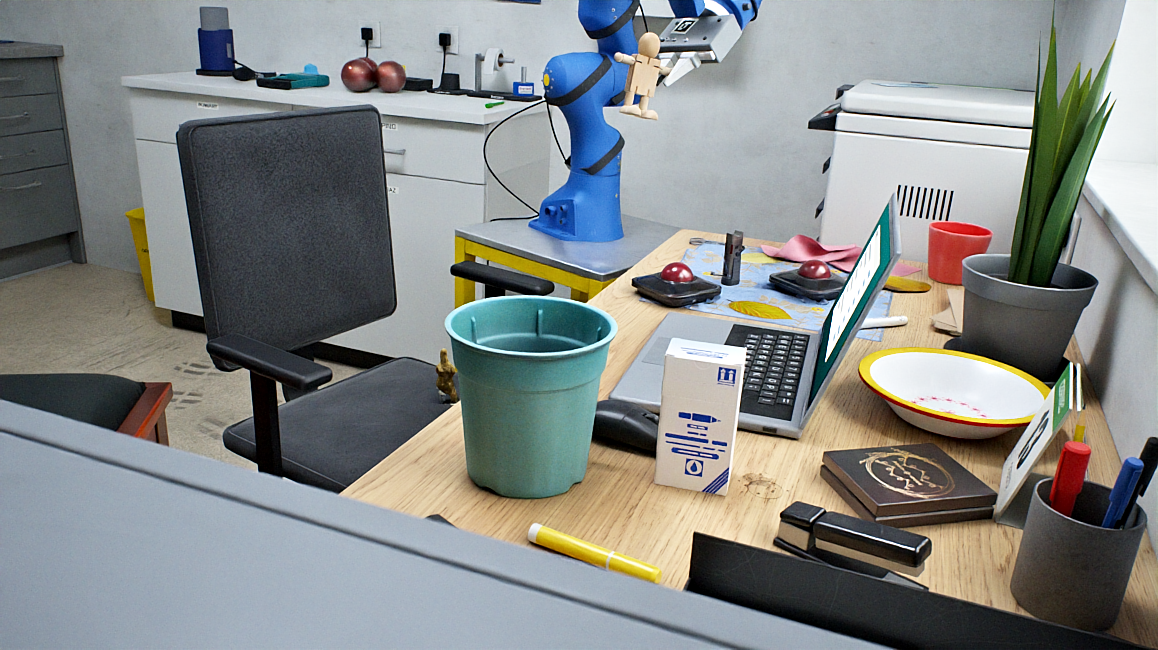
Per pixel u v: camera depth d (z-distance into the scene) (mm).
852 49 2481
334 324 1724
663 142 2762
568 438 836
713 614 269
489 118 2466
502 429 820
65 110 3658
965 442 1011
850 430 1025
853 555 756
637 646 254
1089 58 1750
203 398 2691
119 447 346
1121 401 1044
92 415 1299
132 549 285
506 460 833
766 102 2610
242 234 1518
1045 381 1162
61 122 3650
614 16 1777
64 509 304
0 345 2993
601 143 1865
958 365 1133
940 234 1576
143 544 288
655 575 725
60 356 2932
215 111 2793
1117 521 712
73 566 275
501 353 777
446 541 297
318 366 1296
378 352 2842
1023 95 1851
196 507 309
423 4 2922
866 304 926
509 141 2618
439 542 297
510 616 263
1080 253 1470
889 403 1042
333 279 1701
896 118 1703
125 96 3515
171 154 2913
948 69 2407
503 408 810
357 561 285
